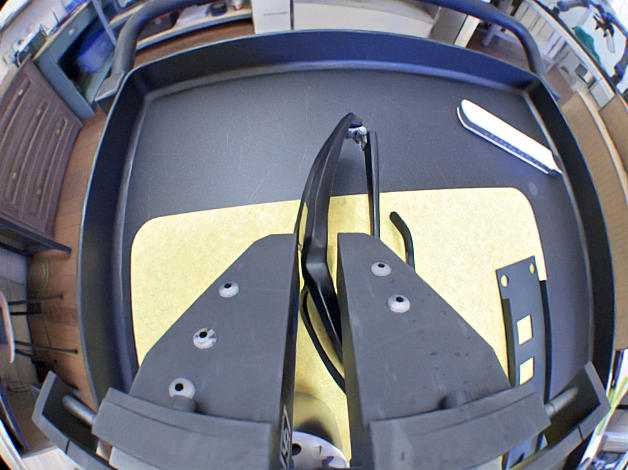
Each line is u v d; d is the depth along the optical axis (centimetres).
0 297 34.4
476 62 16.4
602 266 12.3
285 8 110.1
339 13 55.4
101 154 11.3
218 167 14.6
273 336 5.6
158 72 14.3
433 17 51.4
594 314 12.7
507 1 91.1
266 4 104.8
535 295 13.1
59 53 52.9
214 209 13.9
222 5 115.5
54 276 81.6
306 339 12.2
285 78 16.8
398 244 13.7
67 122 89.2
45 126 69.0
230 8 121.8
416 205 14.3
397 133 15.9
